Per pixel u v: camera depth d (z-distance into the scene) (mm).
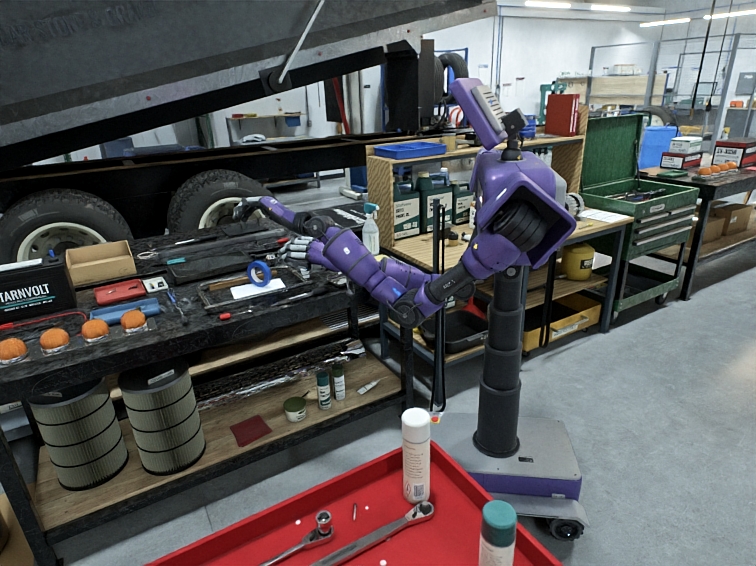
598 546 1939
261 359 3029
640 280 3963
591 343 3404
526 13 10911
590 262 3330
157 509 2195
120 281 2418
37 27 3385
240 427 2388
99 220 3881
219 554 1032
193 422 2150
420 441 1068
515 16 10752
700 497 2143
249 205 1897
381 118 9873
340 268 1732
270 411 2509
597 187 3707
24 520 1786
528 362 3208
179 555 980
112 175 4502
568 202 3062
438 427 2226
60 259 2091
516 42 11025
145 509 2197
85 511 1954
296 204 7751
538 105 11991
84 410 1979
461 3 4988
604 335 3501
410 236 2968
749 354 3197
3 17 3279
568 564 1873
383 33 4604
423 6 4829
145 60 3775
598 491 2195
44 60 3461
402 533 1069
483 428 2041
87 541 2052
